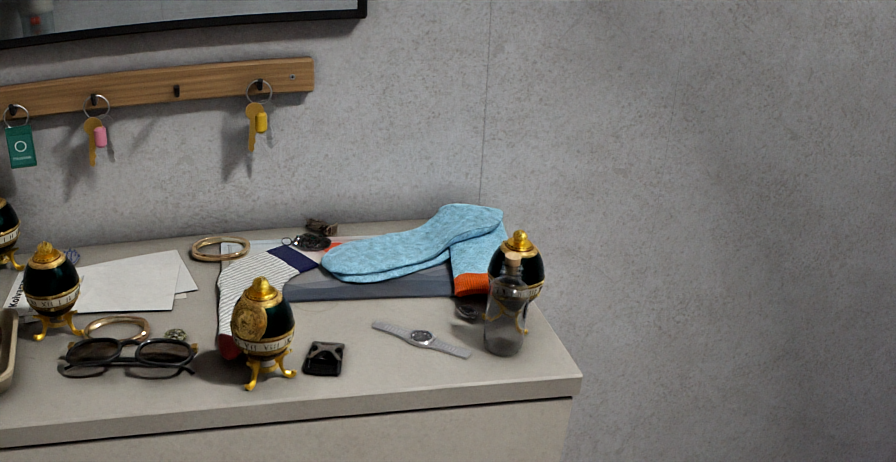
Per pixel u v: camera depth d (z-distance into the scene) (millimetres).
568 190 1093
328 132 1037
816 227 1131
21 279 1051
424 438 874
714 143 1051
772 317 1227
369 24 955
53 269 890
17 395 871
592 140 1050
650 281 1182
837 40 955
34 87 966
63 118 1008
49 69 969
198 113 1015
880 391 1330
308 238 1062
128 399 852
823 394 1327
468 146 1053
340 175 1072
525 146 1054
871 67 975
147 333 929
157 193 1075
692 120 1032
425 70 991
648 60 982
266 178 1071
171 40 958
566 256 1154
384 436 869
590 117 1030
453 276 970
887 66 973
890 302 1216
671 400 1317
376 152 1055
